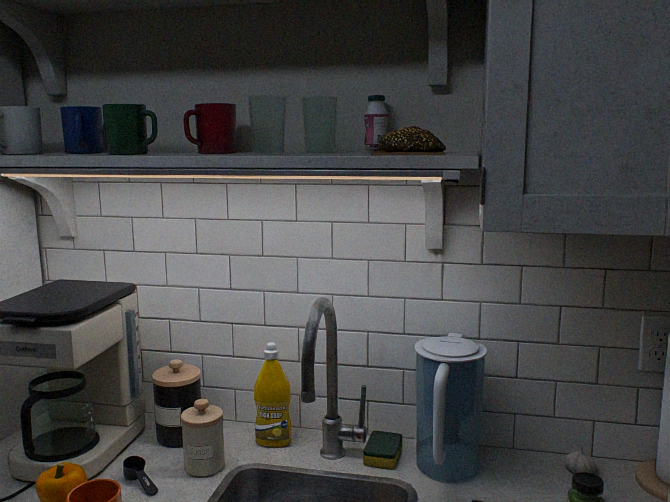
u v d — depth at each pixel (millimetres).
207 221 1363
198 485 1180
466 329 1279
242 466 1243
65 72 1382
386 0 1203
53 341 1115
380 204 1271
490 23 872
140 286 1430
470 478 1195
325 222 1304
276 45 1266
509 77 879
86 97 1382
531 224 910
